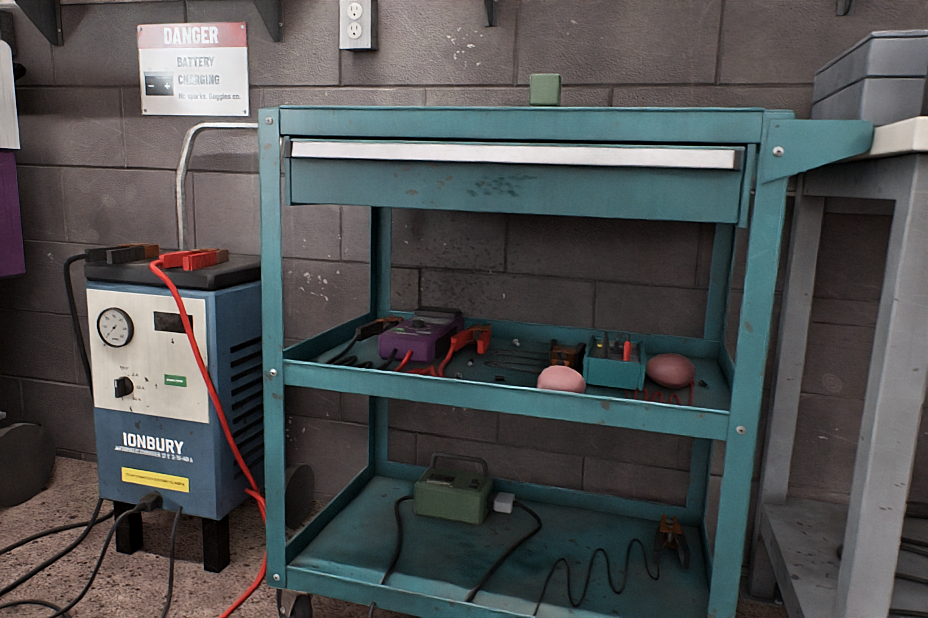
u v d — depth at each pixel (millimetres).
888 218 1250
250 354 1381
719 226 1273
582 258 1415
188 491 1339
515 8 1367
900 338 730
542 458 1516
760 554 1348
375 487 1502
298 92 1527
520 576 1181
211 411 1292
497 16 1375
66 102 1702
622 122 860
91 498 1680
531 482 1533
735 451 888
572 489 1442
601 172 879
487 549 1264
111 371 1336
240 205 1618
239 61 1549
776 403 1290
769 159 816
